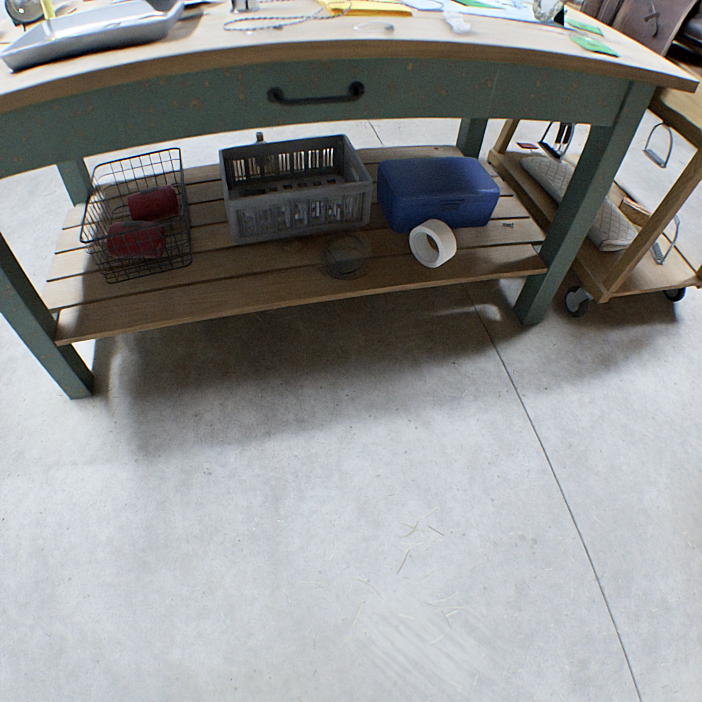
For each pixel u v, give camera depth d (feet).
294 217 3.518
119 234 2.929
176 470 3.254
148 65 1.585
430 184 3.529
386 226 3.810
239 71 1.811
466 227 3.846
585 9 3.118
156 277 3.355
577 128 7.187
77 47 1.609
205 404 3.598
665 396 3.826
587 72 1.998
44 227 4.914
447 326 4.187
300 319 4.157
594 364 4.010
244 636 2.606
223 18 1.927
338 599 2.784
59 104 1.724
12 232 4.869
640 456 3.453
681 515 3.131
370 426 3.554
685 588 2.774
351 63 1.897
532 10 2.300
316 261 3.508
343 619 2.708
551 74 2.162
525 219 4.008
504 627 2.683
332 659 2.552
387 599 2.795
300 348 3.966
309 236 3.710
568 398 3.776
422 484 3.288
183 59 1.609
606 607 2.735
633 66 1.981
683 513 3.141
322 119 2.117
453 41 1.787
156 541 2.929
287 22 1.857
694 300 4.664
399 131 6.450
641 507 3.183
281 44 1.663
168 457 3.310
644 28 2.657
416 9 2.146
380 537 3.046
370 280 3.408
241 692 2.393
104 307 3.160
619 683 2.406
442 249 3.282
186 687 2.378
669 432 3.595
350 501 3.193
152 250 3.303
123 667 2.402
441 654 2.584
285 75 1.880
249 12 1.982
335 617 2.714
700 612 2.651
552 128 7.042
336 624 2.687
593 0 3.002
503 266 3.589
